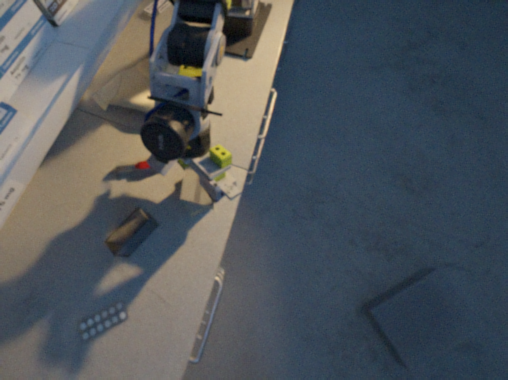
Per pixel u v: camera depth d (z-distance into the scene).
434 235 1.037
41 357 0.460
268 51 0.694
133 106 0.666
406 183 1.167
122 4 0.424
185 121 0.334
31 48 0.391
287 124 1.472
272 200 1.289
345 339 0.949
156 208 0.555
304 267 1.111
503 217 0.992
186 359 0.411
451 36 1.476
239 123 0.609
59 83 0.370
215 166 0.403
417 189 1.142
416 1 1.668
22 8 0.363
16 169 0.312
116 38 0.432
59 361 0.450
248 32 0.710
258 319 1.057
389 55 1.523
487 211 1.020
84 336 0.458
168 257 0.500
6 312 0.516
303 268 1.110
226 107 0.639
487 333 0.833
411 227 1.076
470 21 1.491
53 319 0.489
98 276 0.512
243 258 1.191
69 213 0.597
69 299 0.502
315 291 1.056
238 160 0.564
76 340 0.462
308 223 1.196
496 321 0.841
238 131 0.599
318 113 1.457
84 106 0.755
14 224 0.616
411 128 1.283
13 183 0.313
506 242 0.948
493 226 0.988
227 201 0.527
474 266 0.944
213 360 1.022
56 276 0.531
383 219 1.121
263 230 1.230
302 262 1.123
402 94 1.384
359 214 1.158
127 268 0.507
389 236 1.083
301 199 1.256
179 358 0.413
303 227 1.193
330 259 1.100
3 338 0.491
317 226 1.179
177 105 0.321
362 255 1.076
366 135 1.328
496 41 1.383
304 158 1.353
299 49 1.712
